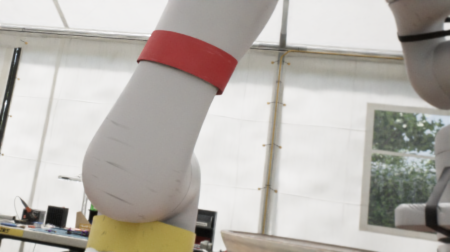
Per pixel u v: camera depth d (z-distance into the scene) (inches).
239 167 148.85
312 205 142.44
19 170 162.09
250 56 155.98
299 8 144.01
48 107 165.26
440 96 22.28
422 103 142.70
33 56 170.63
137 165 18.93
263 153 148.29
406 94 144.33
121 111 19.82
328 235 139.85
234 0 19.88
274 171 146.49
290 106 149.99
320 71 150.61
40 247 154.95
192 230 21.16
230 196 147.39
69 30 169.96
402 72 145.92
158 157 18.91
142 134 19.19
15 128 165.76
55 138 162.31
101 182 19.16
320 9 142.54
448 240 20.94
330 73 149.96
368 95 146.41
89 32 168.26
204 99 19.40
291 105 150.00
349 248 14.28
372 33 145.47
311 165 144.97
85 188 19.60
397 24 22.83
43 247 154.76
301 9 144.13
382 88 145.83
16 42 173.09
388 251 135.96
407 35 22.49
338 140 144.94
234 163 149.42
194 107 19.28
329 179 143.15
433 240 134.42
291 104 150.07
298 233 141.44
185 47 19.68
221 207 147.09
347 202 140.75
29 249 155.48
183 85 19.43
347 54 148.30
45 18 170.59
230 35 19.80
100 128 20.06
